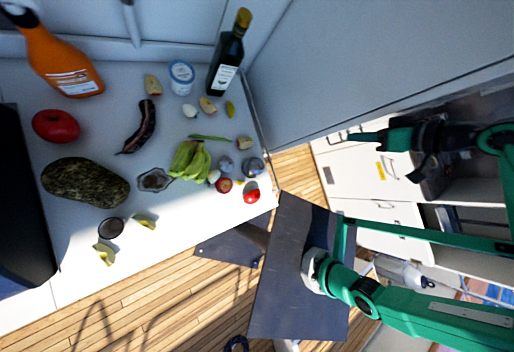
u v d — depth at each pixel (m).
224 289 1.385
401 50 0.309
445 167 1.338
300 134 0.575
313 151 1.946
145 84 0.500
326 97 0.459
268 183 0.644
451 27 0.255
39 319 0.942
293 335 0.622
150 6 0.386
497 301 1.385
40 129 0.345
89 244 0.402
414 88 0.306
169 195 0.492
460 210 1.438
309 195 1.936
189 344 1.224
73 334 0.989
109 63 0.478
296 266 0.673
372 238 1.590
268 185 0.643
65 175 0.334
